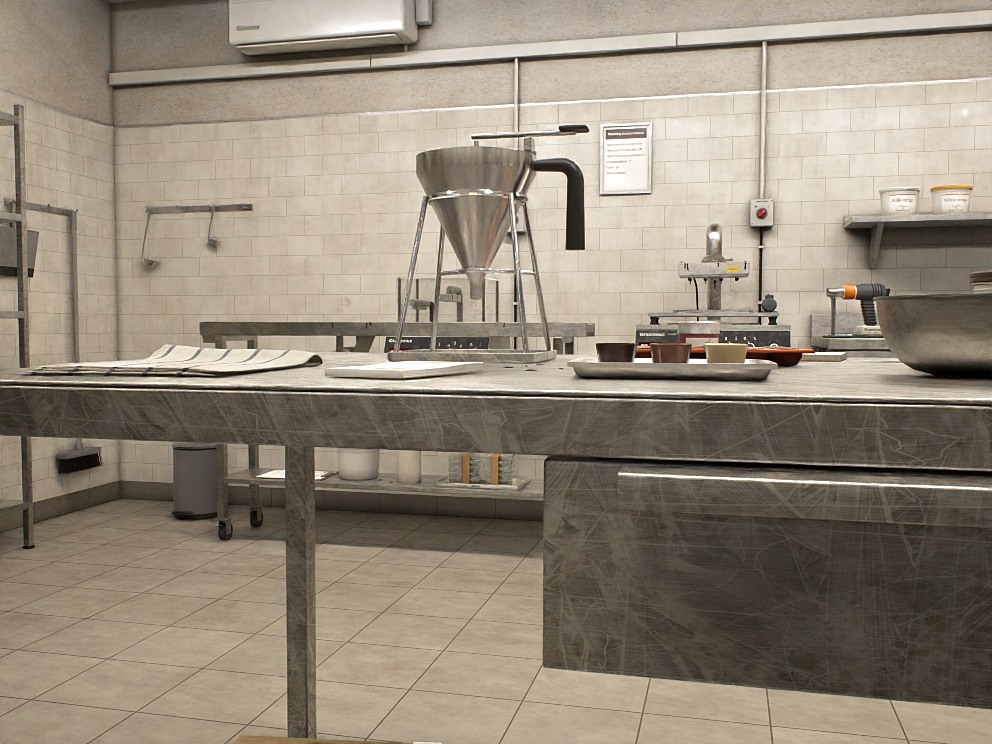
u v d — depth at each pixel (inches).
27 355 154.37
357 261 185.04
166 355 39.48
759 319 166.47
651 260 171.21
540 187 175.51
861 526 23.47
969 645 23.00
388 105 182.19
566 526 25.29
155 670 100.96
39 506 177.04
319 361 40.08
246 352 39.20
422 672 100.57
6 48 167.62
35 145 174.65
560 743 83.54
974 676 23.01
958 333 29.61
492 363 42.64
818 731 86.14
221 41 190.10
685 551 24.56
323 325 155.62
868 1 160.50
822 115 162.94
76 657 104.85
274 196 188.67
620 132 171.22
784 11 163.85
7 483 169.05
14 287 170.02
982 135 157.02
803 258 164.83
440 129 179.65
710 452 24.05
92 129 190.21
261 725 87.14
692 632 24.62
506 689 95.92
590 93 172.66
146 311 196.98
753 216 164.19
